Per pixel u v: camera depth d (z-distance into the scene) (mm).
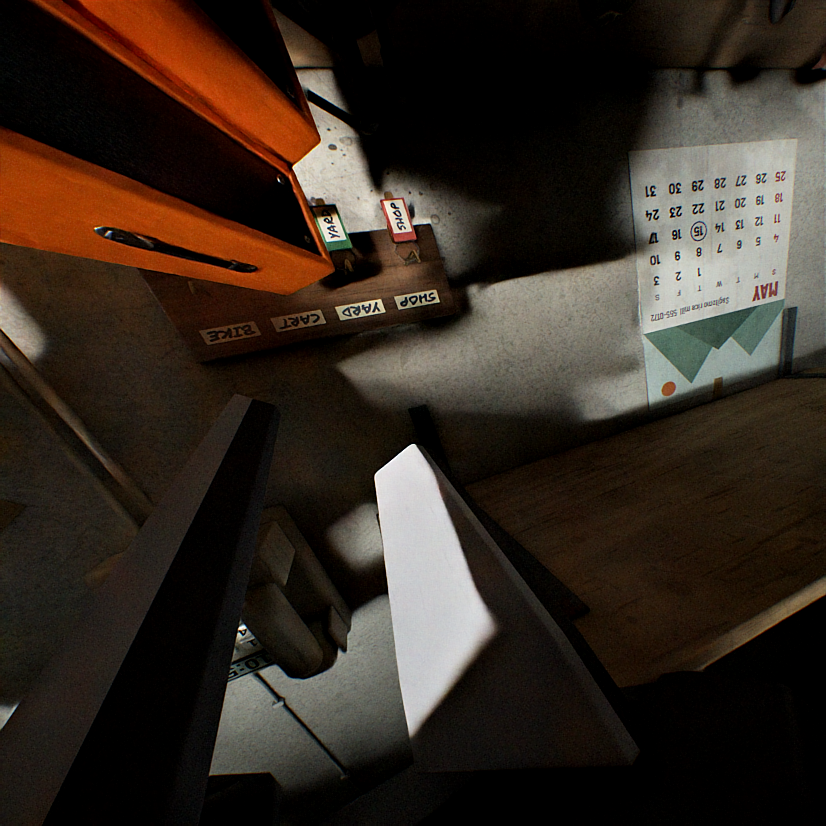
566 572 179
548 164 272
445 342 287
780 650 728
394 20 189
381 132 229
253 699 328
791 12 249
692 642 127
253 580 215
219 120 107
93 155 72
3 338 140
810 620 734
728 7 232
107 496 220
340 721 373
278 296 227
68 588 248
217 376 240
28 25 66
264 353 245
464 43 213
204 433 247
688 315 365
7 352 140
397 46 205
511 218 275
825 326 451
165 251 101
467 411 313
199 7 86
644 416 389
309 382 261
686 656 123
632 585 160
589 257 308
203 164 99
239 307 222
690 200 324
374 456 296
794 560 153
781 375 442
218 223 98
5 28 62
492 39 215
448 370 295
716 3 226
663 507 217
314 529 297
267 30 118
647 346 359
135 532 232
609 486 261
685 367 386
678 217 325
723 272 364
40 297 199
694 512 205
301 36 186
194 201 94
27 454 218
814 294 425
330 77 213
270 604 213
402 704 397
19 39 64
